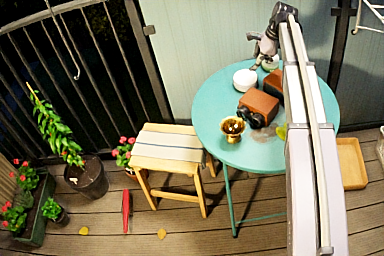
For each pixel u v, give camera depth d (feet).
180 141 4.551
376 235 4.316
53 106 5.135
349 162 5.355
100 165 5.584
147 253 4.976
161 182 5.863
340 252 1.270
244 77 3.774
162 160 4.395
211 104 3.766
